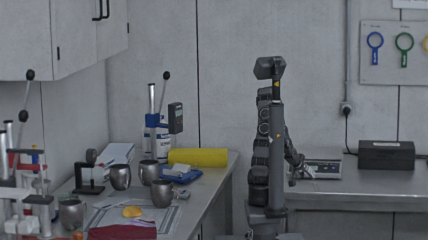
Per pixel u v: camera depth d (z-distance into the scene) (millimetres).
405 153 3390
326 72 3664
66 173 3378
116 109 3915
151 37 3795
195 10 3722
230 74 3759
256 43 3700
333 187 3202
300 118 3738
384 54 3577
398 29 3538
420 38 3526
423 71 3557
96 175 3319
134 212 2878
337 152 3470
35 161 2699
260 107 2761
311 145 3757
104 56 2995
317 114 3717
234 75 3756
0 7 2524
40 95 3077
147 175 3239
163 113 3870
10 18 2525
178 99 3838
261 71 2547
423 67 3553
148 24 3784
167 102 3853
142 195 3147
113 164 3236
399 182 3240
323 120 3718
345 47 3619
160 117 3422
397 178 3297
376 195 3096
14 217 2041
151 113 3374
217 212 3930
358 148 3429
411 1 3503
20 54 2546
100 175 3312
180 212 2940
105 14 2990
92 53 2859
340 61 3639
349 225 3808
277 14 3649
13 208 2552
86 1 2775
